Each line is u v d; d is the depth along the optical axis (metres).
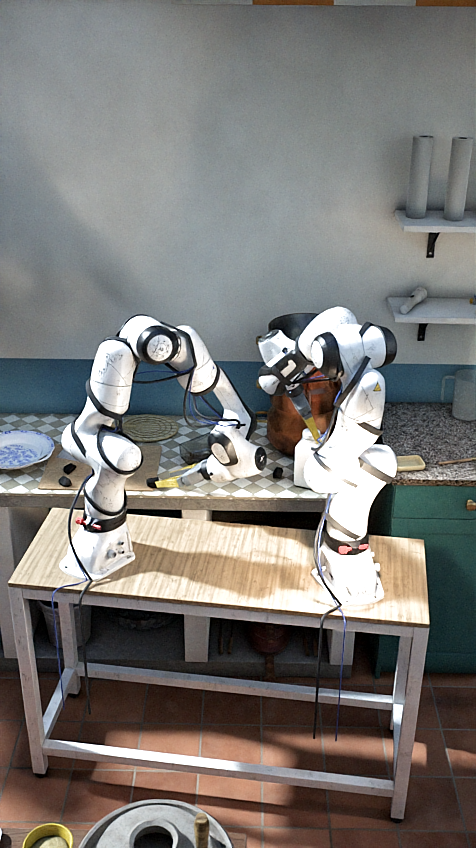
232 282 3.118
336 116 2.860
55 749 2.780
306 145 2.903
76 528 2.736
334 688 3.205
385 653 3.169
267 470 3.005
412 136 2.883
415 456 2.924
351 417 2.248
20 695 3.165
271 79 2.813
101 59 2.797
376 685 3.219
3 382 3.312
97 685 3.211
